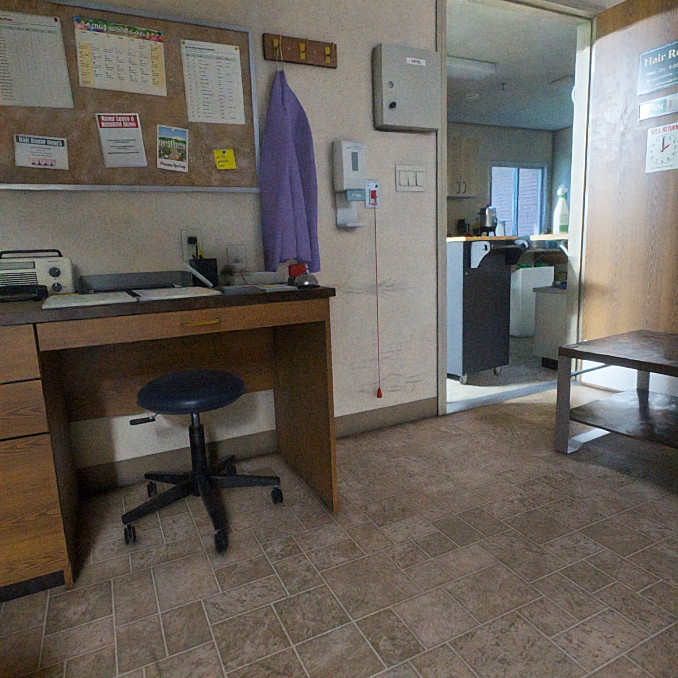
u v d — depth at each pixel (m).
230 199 1.932
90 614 1.220
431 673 1.014
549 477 1.829
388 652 1.071
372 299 2.277
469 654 1.057
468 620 1.153
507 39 3.778
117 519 1.656
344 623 1.159
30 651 1.113
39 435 1.215
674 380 2.476
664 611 1.156
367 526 1.556
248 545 1.480
